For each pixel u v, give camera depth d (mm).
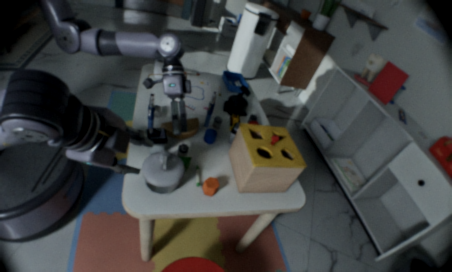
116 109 1480
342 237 1259
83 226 902
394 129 1416
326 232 1254
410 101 1330
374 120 1480
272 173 598
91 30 573
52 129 213
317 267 1081
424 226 1173
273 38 2680
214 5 3257
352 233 1300
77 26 562
